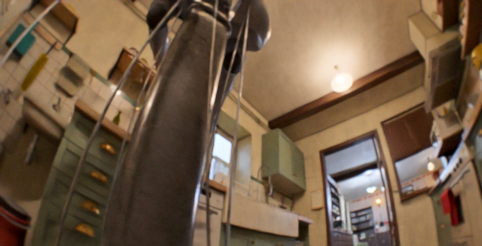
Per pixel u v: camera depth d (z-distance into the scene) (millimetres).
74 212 551
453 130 1366
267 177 2779
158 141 315
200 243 1039
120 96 1442
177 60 419
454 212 902
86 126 721
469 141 681
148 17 716
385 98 2826
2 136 480
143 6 1899
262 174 2812
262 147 3063
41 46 838
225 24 610
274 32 2189
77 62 1061
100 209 669
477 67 589
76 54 1071
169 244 252
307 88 2840
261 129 3250
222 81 929
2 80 505
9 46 530
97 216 644
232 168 343
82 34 1205
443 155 1653
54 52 948
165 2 748
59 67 982
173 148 328
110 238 206
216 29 560
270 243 1600
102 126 784
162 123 334
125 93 1498
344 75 2290
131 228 227
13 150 553
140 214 245
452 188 984
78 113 696
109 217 225
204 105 418
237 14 783
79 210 575
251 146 2859
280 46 2332
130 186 256
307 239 2286
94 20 1328
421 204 1827
